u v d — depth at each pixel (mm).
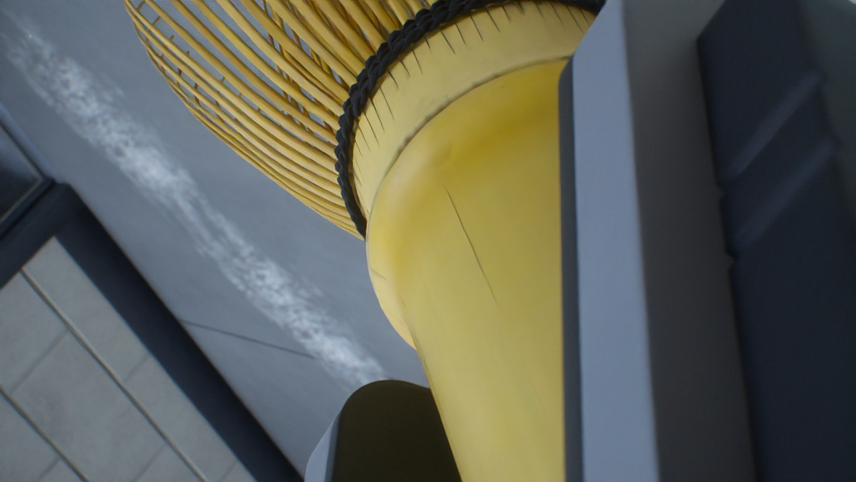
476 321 79
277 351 2896
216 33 2036
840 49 55
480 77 91
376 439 90
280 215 2382
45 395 2901
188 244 2737
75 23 2289
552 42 96
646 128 58
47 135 2743
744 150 56
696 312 51
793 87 54
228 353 3091
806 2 56
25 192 2887
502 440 72
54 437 2930
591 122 62
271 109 115
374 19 114
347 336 2612
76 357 2945
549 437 69
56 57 2436
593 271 56
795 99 54
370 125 102
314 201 121
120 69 2320
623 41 62
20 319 2833
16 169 2864
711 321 51
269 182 2309
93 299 2957
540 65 90
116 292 2991
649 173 56
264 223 2446
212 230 2611
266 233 2474
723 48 61
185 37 128
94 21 2242
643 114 58
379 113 100
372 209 94
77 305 2929
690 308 51
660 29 64
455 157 89
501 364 75
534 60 91
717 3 68
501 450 72
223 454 3279
